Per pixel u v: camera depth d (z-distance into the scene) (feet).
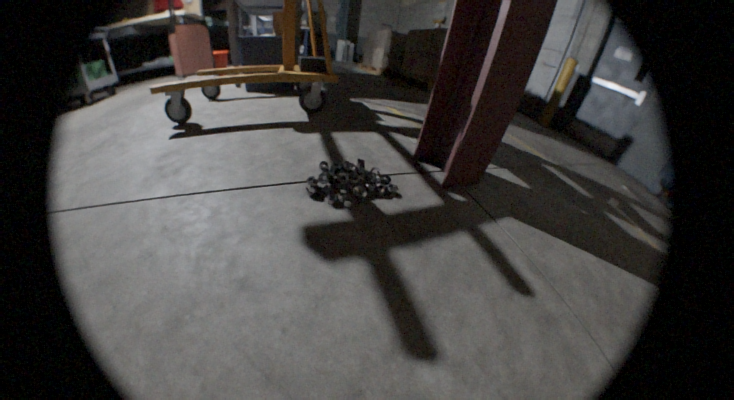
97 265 0.585
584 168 3.237
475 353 0.626
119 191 1.008
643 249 1.215
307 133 2.099
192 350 0.499
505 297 0.837
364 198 1.262
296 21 3.554
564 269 0.990
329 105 3.155
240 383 0.465
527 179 2.023
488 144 1.388
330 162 1.658
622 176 4.106
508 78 1.023
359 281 0.865
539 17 0.761
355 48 21.372
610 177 3.381
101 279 0.547
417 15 16.776
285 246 0.957
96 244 0.661
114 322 0.449
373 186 1.356
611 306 0.736
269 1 3.737
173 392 0.369
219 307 0.654
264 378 0.498
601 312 0.715
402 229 1.157
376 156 1.850
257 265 0.845
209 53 4.539
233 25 3.152
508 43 0.854
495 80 1.010
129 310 0.512
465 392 0.509
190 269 0.746
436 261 0.997
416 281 0.893
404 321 0.734
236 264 0.825
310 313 0.718
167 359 0.442
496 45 0.860
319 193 1.321
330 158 1.712
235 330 0.603
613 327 0.624
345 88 4.744
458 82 1.446
